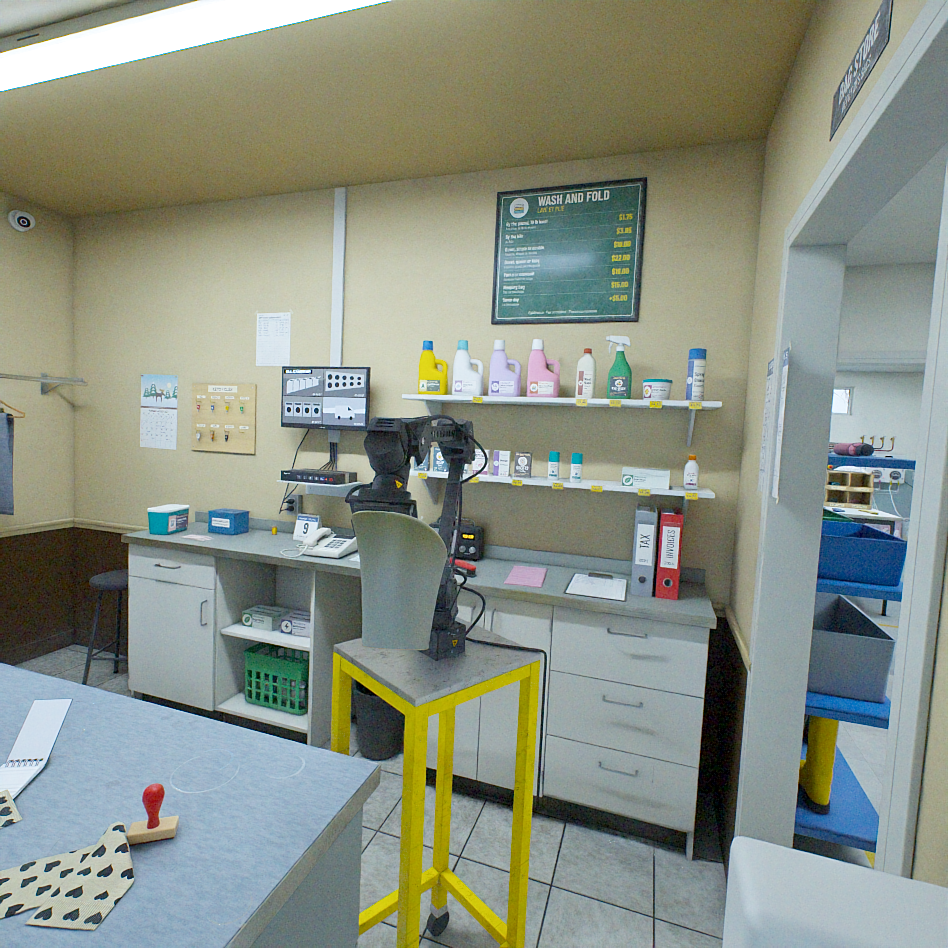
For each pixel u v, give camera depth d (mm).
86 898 637
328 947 822
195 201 2984
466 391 2384
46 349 3232
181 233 3060
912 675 675
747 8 1488
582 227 2348
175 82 1933
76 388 3387
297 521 2760
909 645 688
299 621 2559
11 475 2684
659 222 2253
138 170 2639
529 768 1328
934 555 644
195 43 1599
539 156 2331
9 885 650
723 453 2220
